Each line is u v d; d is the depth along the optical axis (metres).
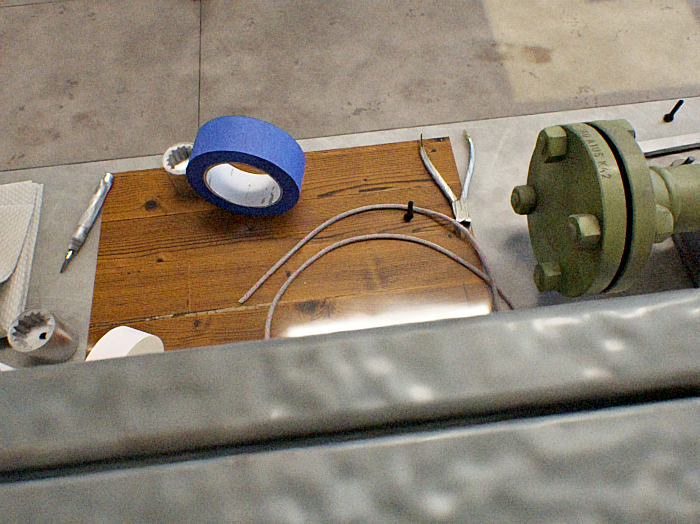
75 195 0.605
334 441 0.101
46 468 0.092
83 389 0.095
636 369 0.094
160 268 0.557
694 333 0.097
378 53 1.889
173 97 1.820
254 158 0.485
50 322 0.487
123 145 1.730
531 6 1.979
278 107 1.787
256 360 0.097
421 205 0.583
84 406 0.094
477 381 0.094
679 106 0.609
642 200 0.381
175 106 1.801
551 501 0.085
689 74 1.805
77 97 1.831
